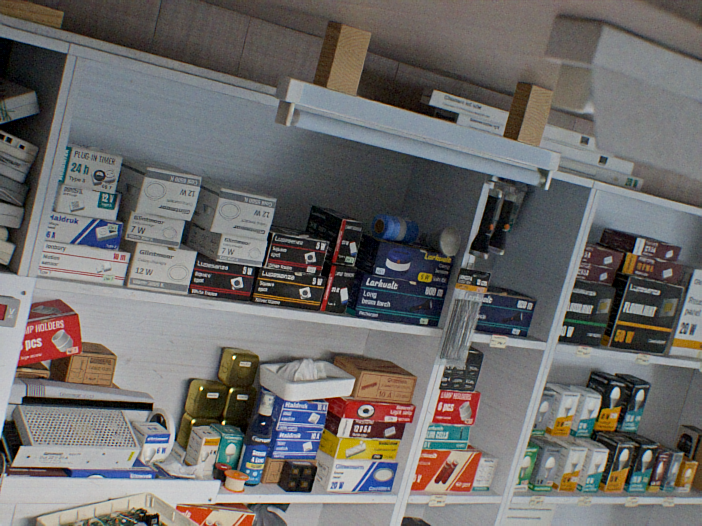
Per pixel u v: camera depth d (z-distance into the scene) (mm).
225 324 2542
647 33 960
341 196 2633
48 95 1972
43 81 1995
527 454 2910
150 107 2307
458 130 2051
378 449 2603
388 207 2719
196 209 2256
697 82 1045
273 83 2463
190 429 2470
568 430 3092
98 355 2286
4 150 1933
